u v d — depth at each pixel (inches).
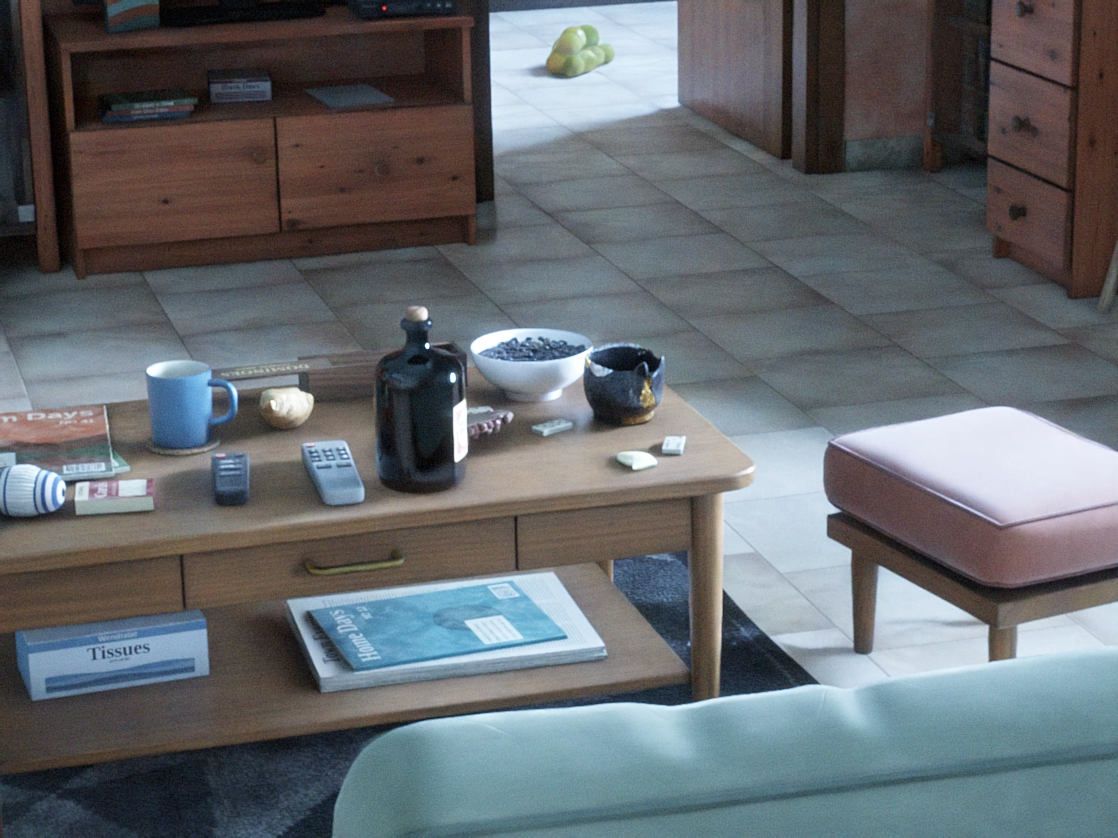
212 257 235.19
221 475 125.58
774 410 192.31
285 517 122.31
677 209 252.46
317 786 133.88
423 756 54.74
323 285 228.10
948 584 138.17
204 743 125.87
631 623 138.22
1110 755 57.36
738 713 56.88
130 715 128.26
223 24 231.82
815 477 178.10
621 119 293.62
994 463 140.92
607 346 136.37
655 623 153.56
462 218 240.62
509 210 253.25
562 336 141.54
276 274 231.88
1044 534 133.97
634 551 128.70
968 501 136.13
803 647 150.39
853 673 146.75
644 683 131.51
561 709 56.58
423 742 55.13
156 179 229.84
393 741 55.35
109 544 119.43
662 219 248.72
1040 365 201.81
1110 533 135.80
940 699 57.63
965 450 143.02
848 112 264.85
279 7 236.67
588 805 54.42
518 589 140.47
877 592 158.16
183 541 120.24
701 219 248.42
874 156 266.56
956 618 154.08
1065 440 144.57
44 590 120.97
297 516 122.41
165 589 122.57
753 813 55.26
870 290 223.30
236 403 131.38
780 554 164.49
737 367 202.70
